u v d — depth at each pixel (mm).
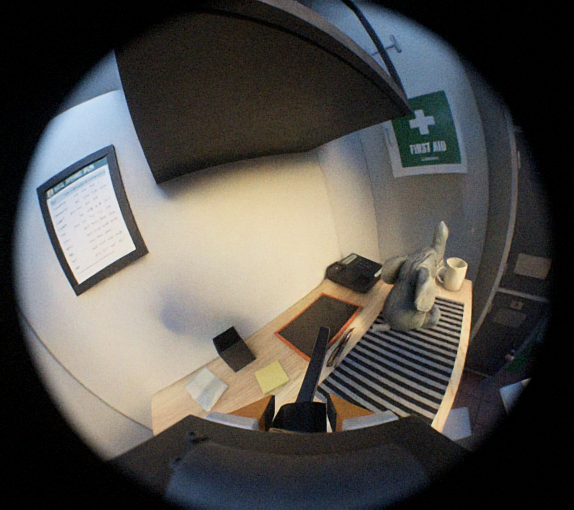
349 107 217
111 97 151
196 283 418
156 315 355
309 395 106
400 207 826
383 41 284
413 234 828
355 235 851
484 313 343
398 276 378
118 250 271
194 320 425
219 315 471
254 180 471
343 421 57
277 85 131
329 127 323
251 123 221
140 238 299
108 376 248
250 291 526
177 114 122
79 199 182
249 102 156
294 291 641
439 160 452
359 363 333
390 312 361
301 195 588
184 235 381
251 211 485
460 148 346
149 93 69
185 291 402
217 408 298
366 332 410
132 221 280
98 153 183
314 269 690
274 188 517
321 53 80
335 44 68
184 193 361
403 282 339
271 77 113
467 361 424
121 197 251
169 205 344
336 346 406
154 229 331
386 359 312
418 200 714
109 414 199
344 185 737
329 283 698
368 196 897
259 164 470
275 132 293
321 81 133
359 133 775
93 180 197
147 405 320
